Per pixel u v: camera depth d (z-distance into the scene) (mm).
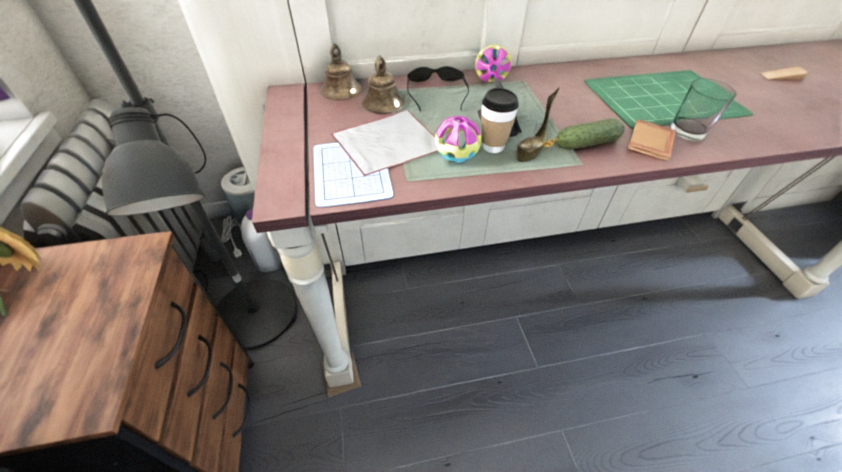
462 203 706
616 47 1058
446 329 1368
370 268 1542
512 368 1276
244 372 1165
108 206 691
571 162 757
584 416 1179
